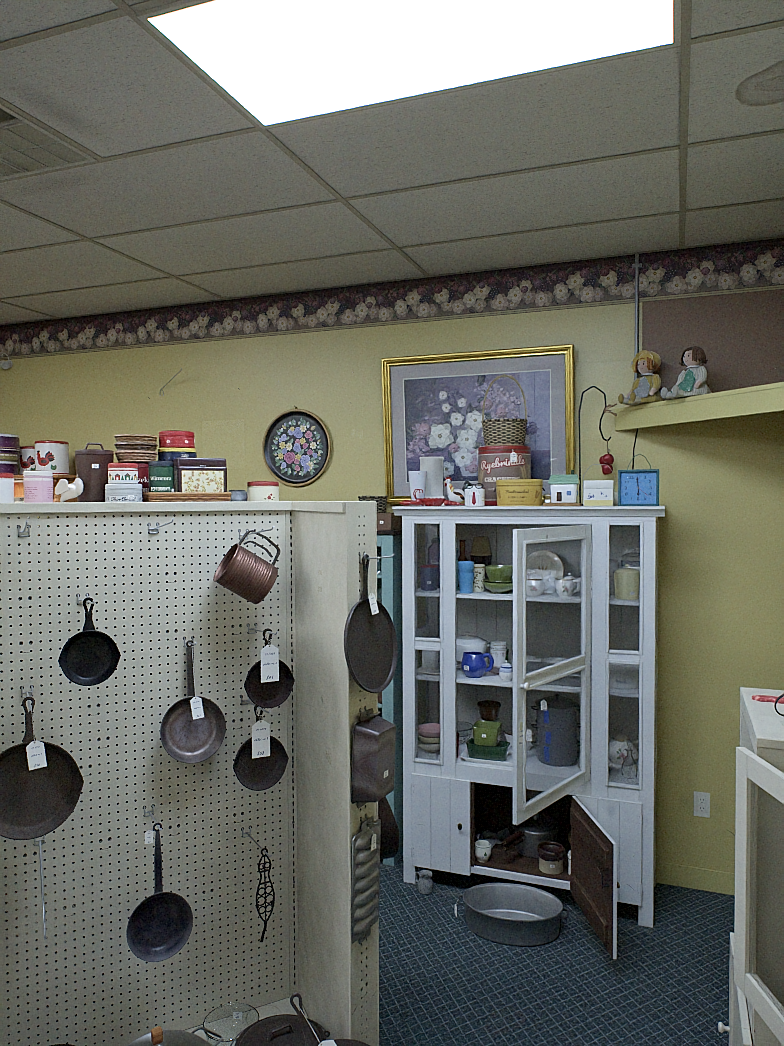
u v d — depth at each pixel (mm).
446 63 1994
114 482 2359
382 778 2074
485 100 2205
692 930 3222
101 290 4187
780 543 3401
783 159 2601
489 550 3738
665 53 1975
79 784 2074
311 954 2416
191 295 4297
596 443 3669
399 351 4010
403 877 3641
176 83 2108
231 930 2462
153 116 2288
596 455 3670
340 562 2091
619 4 1758
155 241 3394
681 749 3574
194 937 2408
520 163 2622
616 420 3622
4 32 1874
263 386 4304
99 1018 2286
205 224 3189
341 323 4121
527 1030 2621
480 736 3542
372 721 2111
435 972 2944
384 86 2103
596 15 1798
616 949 2867
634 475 3224
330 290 4138
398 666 3836
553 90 2153
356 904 2081
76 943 2251
